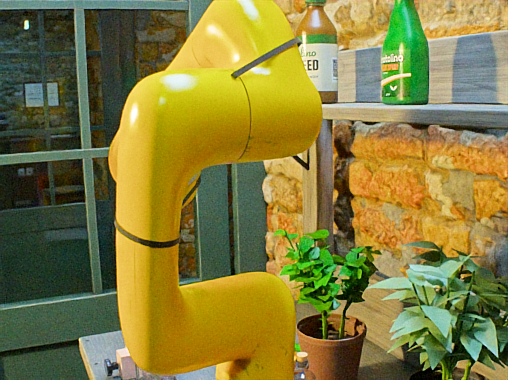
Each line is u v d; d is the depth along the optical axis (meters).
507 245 0.856
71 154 1.475
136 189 0.439
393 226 1.126
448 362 0.658
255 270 1.681
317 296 0.839
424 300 0.627
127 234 0.456
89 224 1.521
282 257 1.612
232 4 0.499
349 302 0.880
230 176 3.465
